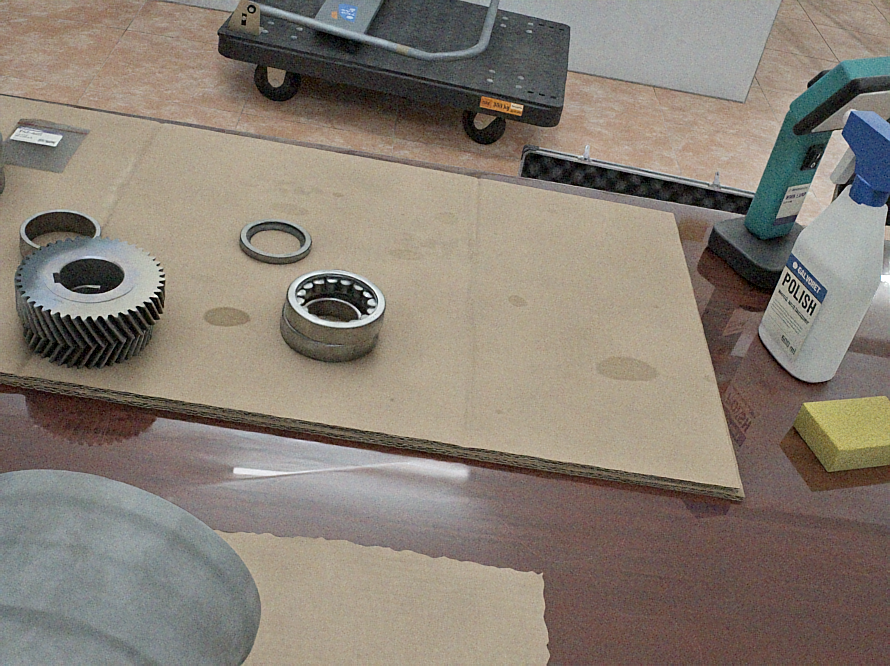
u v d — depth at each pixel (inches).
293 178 45.42
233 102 113.55
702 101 136.64
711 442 36.88
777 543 34.29
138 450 32.43
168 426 33.45
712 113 134.25
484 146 115.93
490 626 29.53
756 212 46.94
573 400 37.30
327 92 119.28
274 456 33.29
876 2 186.56
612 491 34.80
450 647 28.75
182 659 21.14
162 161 44.63
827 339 40.06
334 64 108.34
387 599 29.62
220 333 36.67
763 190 46.36
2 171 40.37
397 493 33.02
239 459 32.92
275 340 36.91
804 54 157.91
